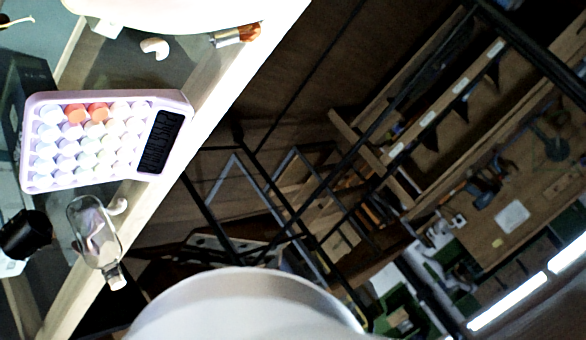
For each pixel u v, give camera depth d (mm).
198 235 2853
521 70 2292
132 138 349
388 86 2422
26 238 335
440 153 2588
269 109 2211
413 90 2482
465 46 2653
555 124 2430
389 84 2418
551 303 3594
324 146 2964
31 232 335
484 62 2106
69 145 307
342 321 88
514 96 2321
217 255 3174
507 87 2343
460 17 2249
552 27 3742
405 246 2608
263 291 88
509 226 2600
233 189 2718
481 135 2439
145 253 2666
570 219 3688
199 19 234
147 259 2757
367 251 2488
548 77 1178
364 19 2060
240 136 2104
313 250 4883
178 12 220
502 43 2046
